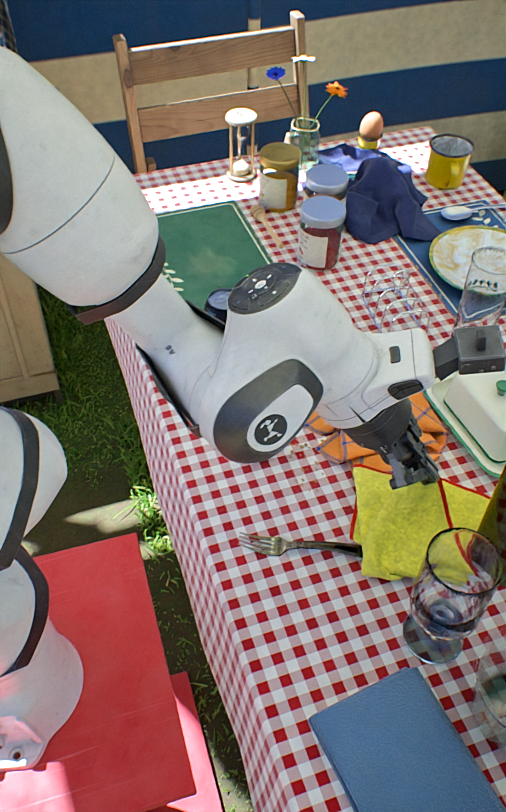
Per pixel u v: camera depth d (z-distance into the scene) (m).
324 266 1.246
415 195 1.367
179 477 0.969
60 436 1.963
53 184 0.484
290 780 0.719
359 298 1.215
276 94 1.792
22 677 0.758
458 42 2.269
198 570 0.942
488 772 0.726
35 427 0.660
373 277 1.253
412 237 1.304
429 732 0.730
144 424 1.141
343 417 0.725
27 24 1.788
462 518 0.922
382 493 0.924
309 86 2.198
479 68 2.347
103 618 0.937
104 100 1.979
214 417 0.652
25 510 0.636
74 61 1.884
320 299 0.651
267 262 1.269
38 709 0.797
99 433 1.972
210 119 1.765
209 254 1.282
